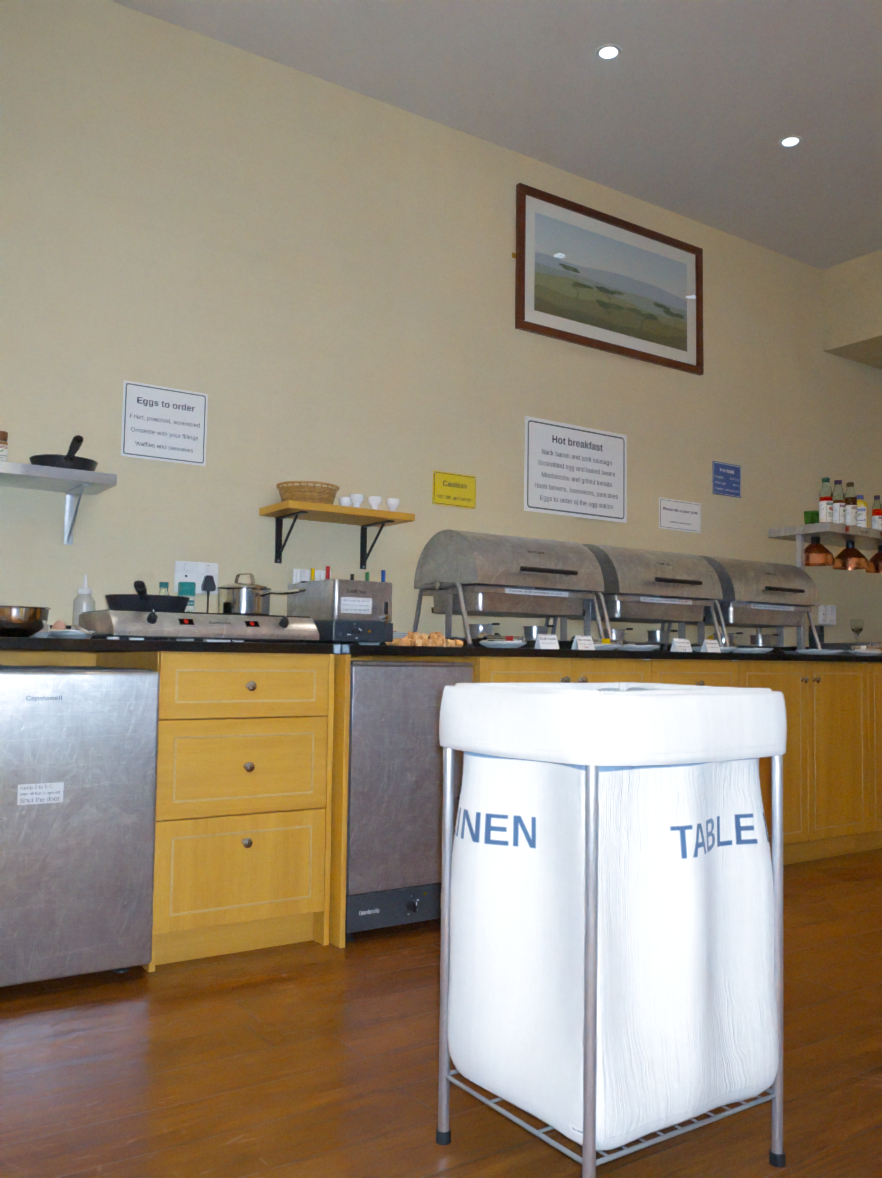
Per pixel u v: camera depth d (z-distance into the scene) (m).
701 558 4.235
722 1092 1.597
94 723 2.547
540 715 1.551
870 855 4.410
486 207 4.272
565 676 3.449
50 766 2.481
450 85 3.871
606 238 4.659
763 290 5.326
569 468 4.464
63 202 3.261
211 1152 1.696
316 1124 1.807
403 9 3.411
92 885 2.524
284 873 2.873
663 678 3.723
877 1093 1.961
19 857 2.429
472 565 3.458
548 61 3.702
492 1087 1.636
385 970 2.711
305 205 3.773
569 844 1.556
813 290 5.583
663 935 1.563
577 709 1.484
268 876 2.844
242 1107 1.870
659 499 4.784
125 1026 2.266
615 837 1.532
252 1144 1.727
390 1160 1.680
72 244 3.271
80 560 3.240
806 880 3.893
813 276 5.590
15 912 2.417
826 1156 1.707
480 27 3.505
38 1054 2.095
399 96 3.953
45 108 3.240
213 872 2.753
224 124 3.599
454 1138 1.762
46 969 2.451
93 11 3.344
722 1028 1.633
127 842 2.580
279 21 3.485
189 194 3.511
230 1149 1.708
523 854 1.655
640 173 4.555
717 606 4.233
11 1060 2.060
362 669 2.996
